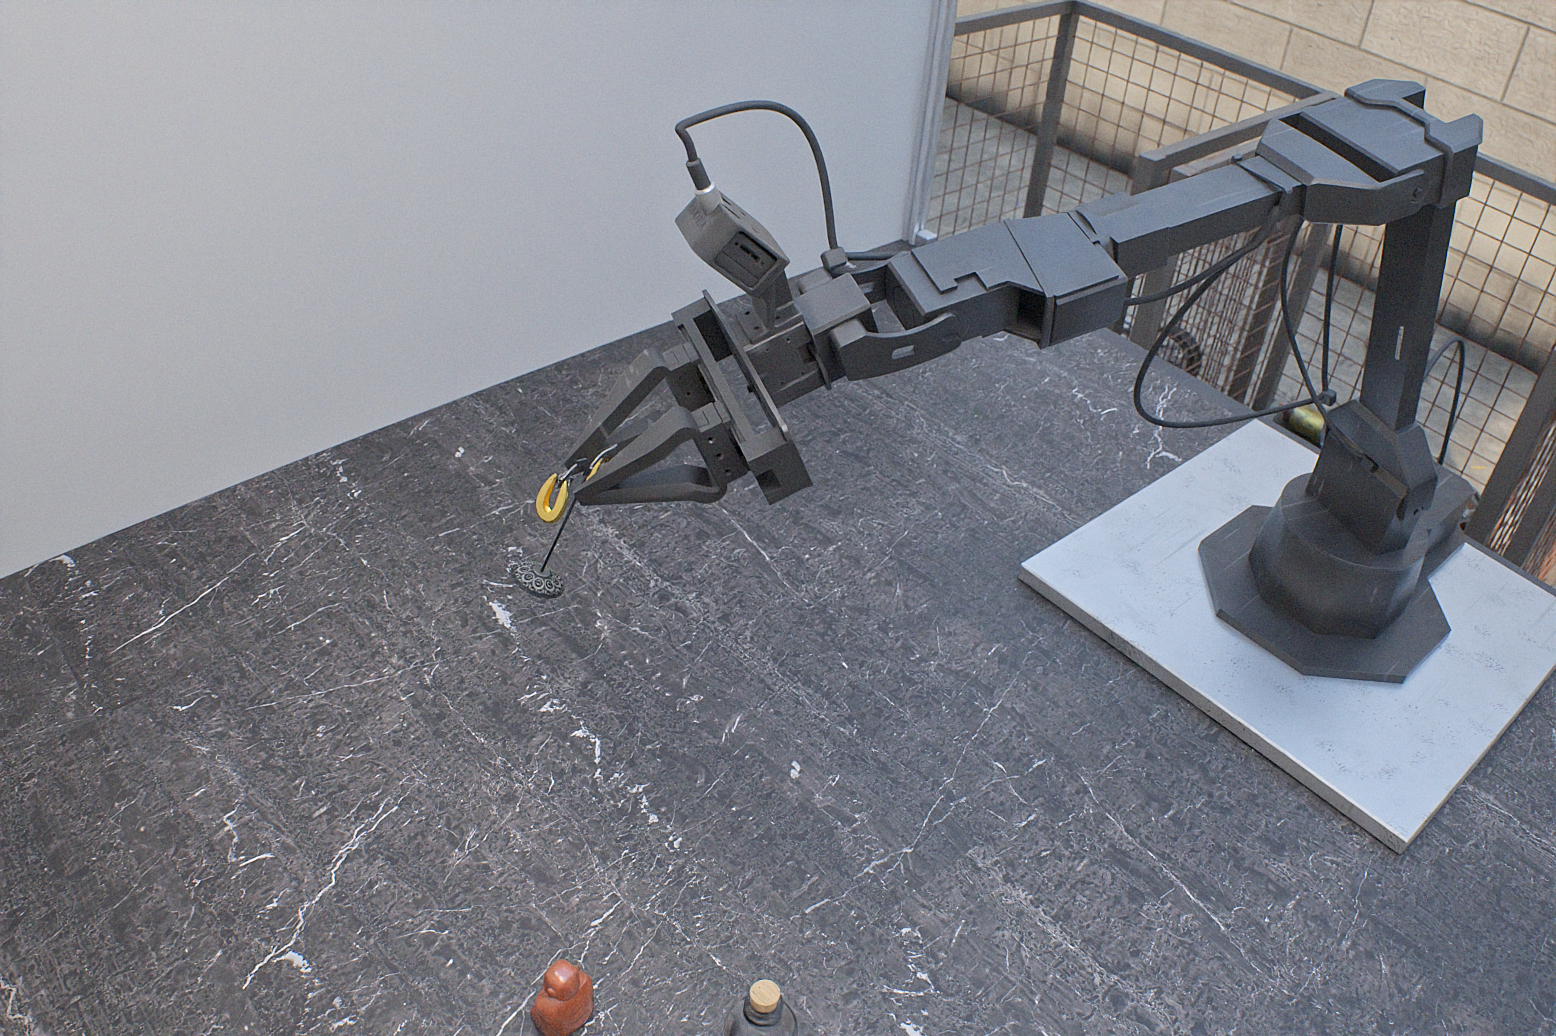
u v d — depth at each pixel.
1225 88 3.513
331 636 0.943
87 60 0.806
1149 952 0.770
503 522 1.059
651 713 0.905
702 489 0.667
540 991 0.698
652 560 1.034
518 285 1.171
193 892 0.758
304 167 0.963
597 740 0.882
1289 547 0.966
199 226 0.929
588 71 1.092
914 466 1.156
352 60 0.940
